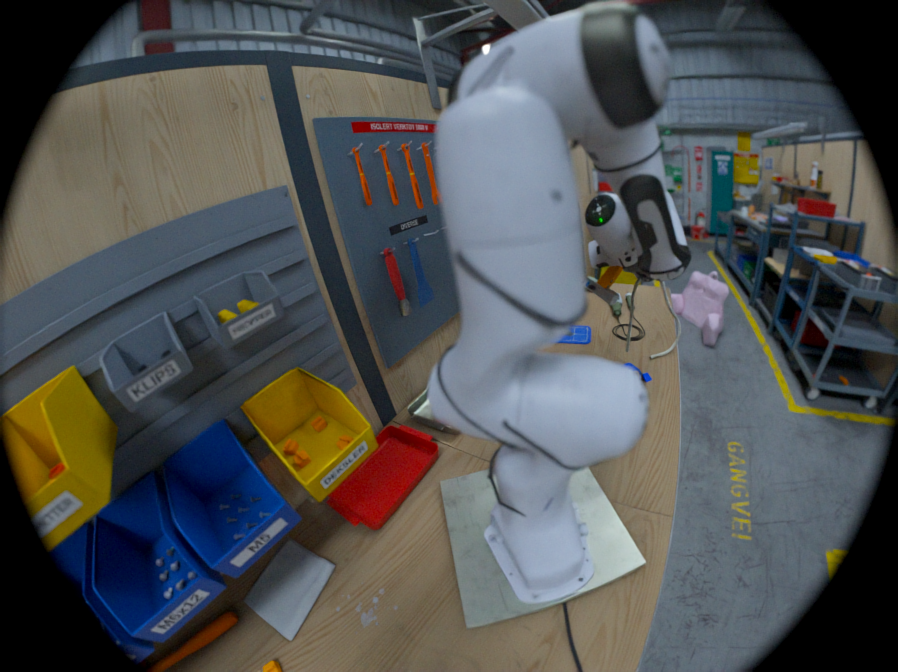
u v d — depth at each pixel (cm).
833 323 96.1
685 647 50.5
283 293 53.7
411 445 73.1
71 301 22.3
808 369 114.5
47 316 19.3
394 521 54.0
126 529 26.5
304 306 58.0
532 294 19.6
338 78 52.9
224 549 31.4
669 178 498.6
